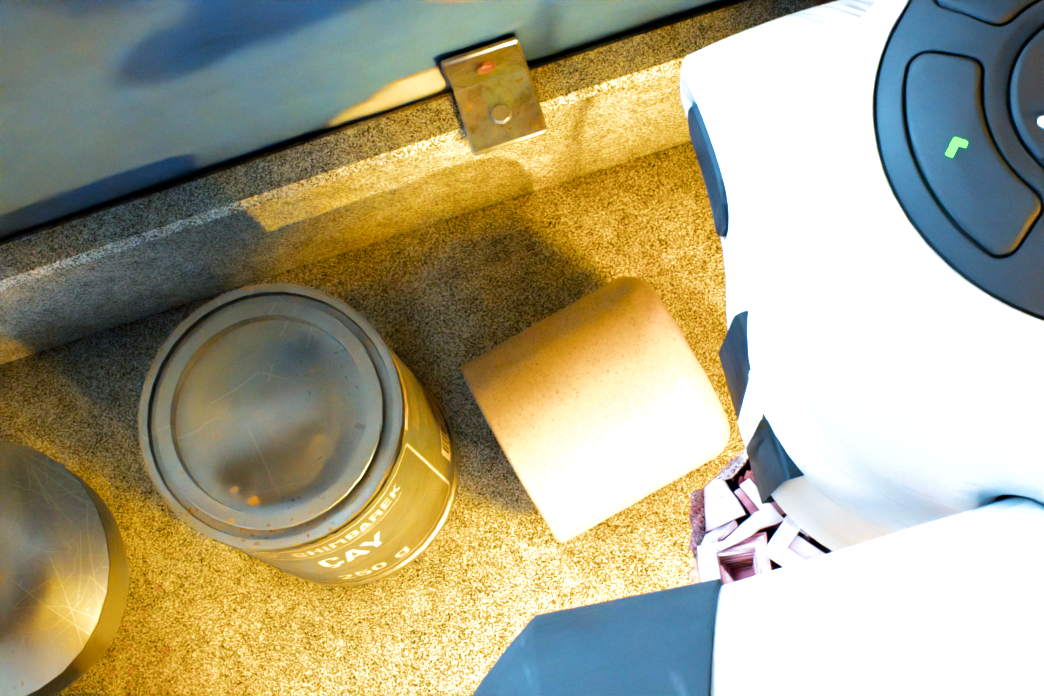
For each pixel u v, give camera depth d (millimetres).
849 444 346
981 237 268
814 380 337
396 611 814
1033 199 268
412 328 840
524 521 815
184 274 819
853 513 388
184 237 779
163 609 828
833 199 293
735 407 438
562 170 829
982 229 268
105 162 744
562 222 842
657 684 296
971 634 293
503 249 843
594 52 761
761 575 327
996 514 319
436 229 849
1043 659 288
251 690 815
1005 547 307
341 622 816
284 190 767
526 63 758
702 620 308
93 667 826
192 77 696
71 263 774
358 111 765
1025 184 275
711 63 439
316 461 711
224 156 771
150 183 775
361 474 704
